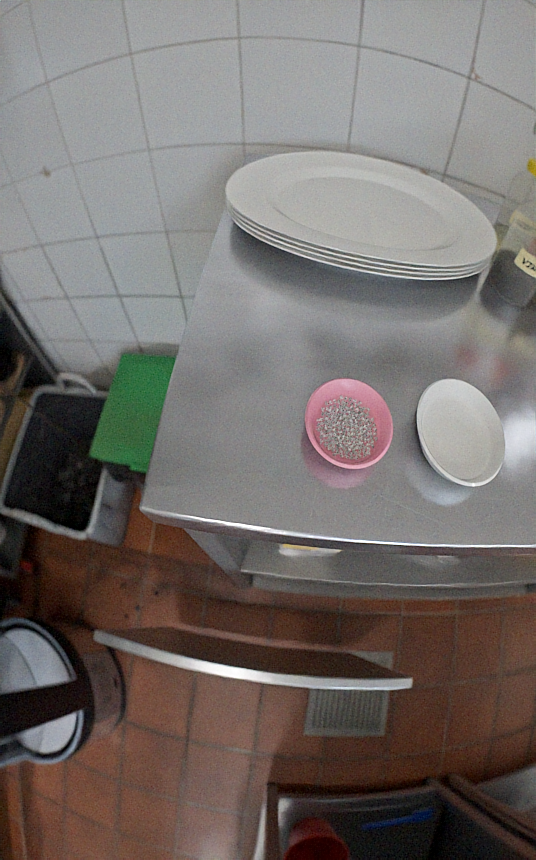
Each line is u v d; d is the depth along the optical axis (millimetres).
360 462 270
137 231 755
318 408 299
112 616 1137
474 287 384
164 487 284
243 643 908
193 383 325
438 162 508
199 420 309
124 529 1248
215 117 512
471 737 881
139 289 924
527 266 319
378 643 1087
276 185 425
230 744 947
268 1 311
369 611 1138
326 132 515
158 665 1068
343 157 450
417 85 393
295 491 281
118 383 1013
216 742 949
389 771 867
